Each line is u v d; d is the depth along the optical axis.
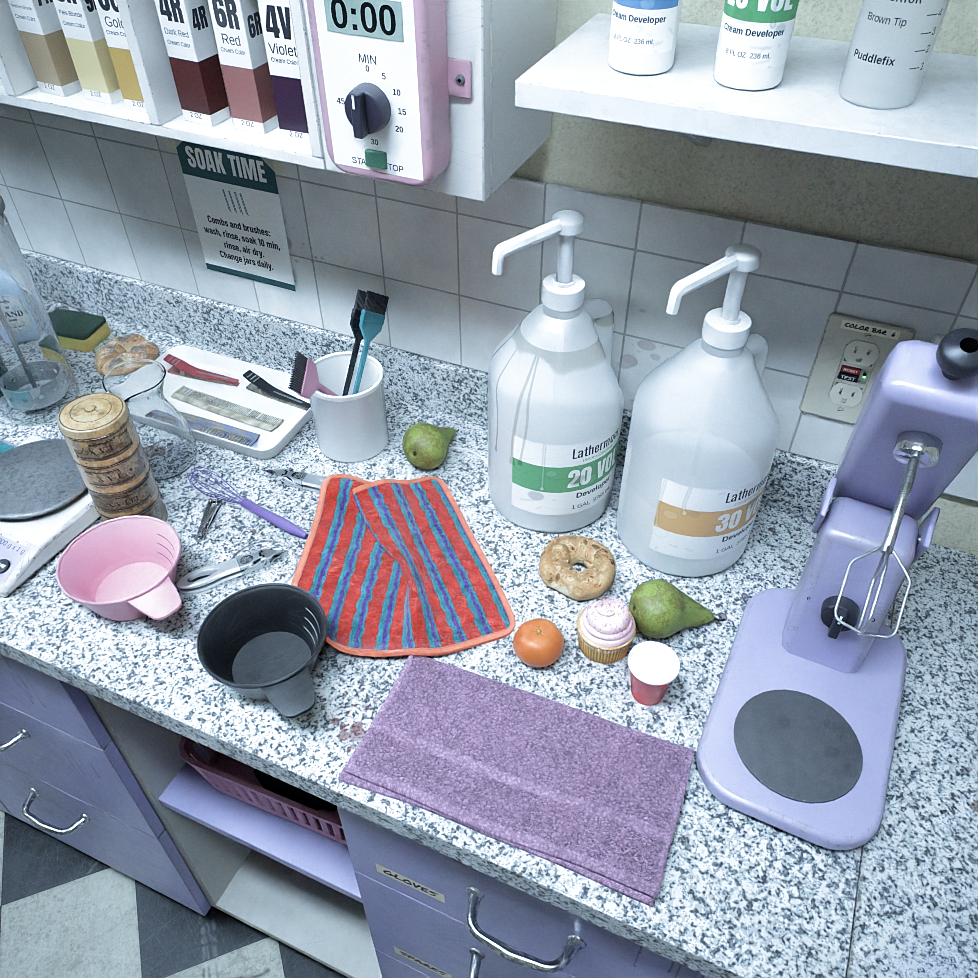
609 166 0.885
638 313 0.972
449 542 1.009
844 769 0.774
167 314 1.305
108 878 1.635
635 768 0.793
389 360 1.170
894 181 0.783
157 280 1.281
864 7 0.588
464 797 0.772
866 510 0.785
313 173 1.035
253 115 0.850
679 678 0.877
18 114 1.179
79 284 1.348
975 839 0.757
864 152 0.592
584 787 0.780
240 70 0.823
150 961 1.530
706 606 0.944
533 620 0.886
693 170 0.851
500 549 1.006
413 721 0.829
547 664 0.871
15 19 0.894
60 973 1.517
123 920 1.580
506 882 0.758
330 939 1.454
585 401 0.890
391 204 1.017
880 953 0.690
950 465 0.672
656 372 0.890
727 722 0.811
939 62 0.685
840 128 0.590
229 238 1.160
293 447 1.140
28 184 1.263
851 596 0.795
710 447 0.838
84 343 1.288
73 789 1.296
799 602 0.830
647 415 0.870
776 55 0.624
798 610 0.835
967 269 0.797
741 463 0.851
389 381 1.197
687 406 0.840
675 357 0.872
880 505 0.792
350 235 1.073
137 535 0.974
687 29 0.752
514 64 0.751
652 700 0.841
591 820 0.757
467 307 1.069
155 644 0.909
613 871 0.724
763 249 0.864
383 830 0.865
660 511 0.916
